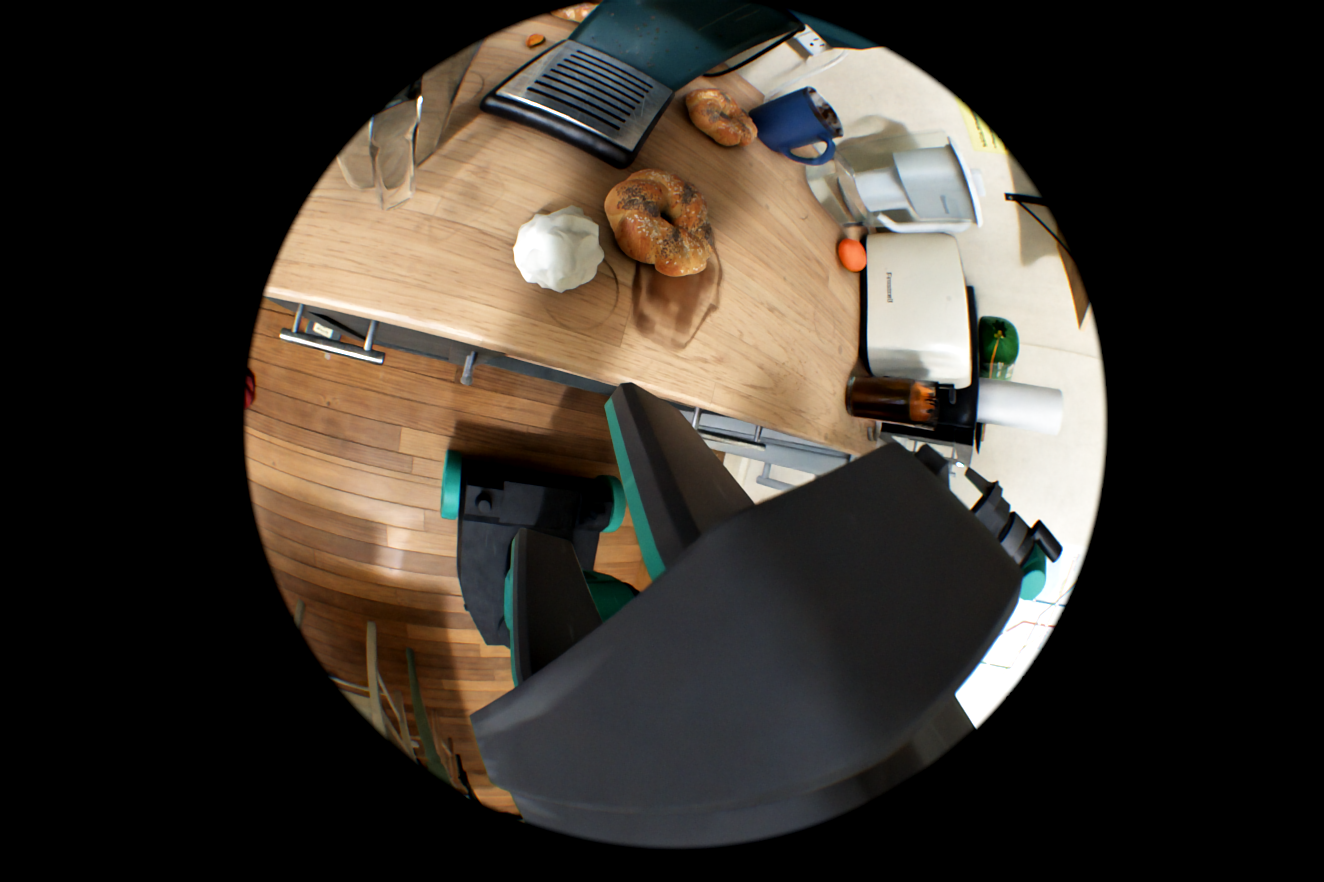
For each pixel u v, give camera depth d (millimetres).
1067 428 471
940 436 494
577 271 162
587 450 1194
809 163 279
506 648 1022
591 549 1050
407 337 411
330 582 552
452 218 141
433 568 852
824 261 389
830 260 400
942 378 388
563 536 984
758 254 304
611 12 82
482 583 819
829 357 410
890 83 185
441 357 695
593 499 994
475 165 138
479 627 806
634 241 199
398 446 772
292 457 483
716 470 71
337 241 91
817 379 394
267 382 378
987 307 624
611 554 1303
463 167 133
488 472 818
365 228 103
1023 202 214
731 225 278
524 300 182
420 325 146
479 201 149
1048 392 322
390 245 119
